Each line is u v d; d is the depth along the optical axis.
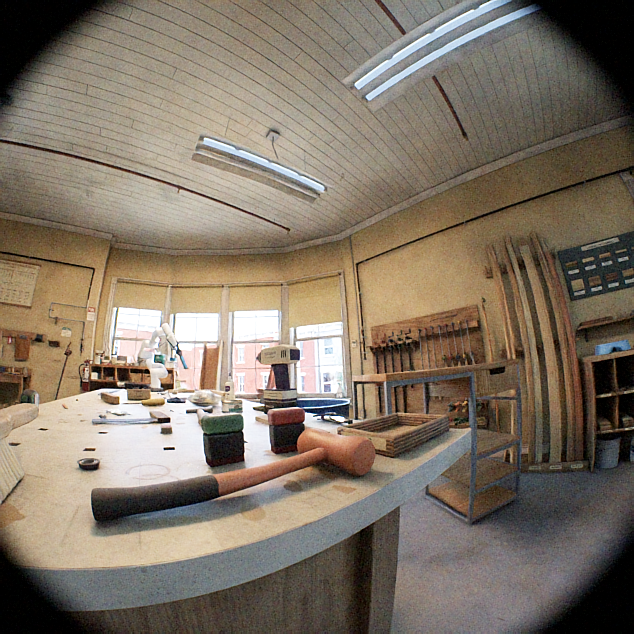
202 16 0.803
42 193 1.832
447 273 2.563
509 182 2.016
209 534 0.152
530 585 0.439
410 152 2.173
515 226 1.995
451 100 1.487
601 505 0.632
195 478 0.206
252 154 1.672
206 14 0.796
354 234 3.667
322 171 2.501
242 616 0.222
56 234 2.457
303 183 2.056
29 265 2.137
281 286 4.055
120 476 0.228
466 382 1.258
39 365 2.139
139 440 0.403
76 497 0.150
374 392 3.101
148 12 0.653
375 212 3.276
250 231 3.629
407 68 0.966
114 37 0.720
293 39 1.080
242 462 0.344
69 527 0.104
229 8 0.790
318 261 3.945
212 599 0.211
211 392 1.717
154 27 0.772
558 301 1.662
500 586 0.506
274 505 0.213
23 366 1.961
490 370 1.464
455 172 2.377
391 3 0.779
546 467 1.275
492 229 2.186
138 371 2.863
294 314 3.880
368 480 0.266
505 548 0.717
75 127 1.283
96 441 0.342
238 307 3.915
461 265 2.444
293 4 0.819
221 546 0.138
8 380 1.592
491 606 0.428
